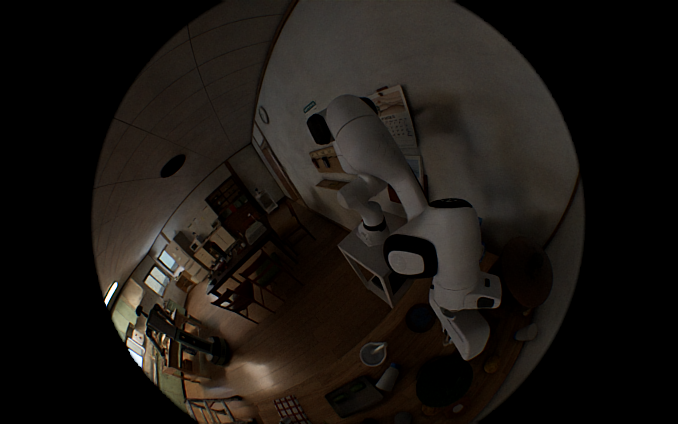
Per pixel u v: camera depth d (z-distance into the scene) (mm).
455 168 456
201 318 1783
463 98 229
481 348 71
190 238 3136
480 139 281
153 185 754
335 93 622
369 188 557
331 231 2388
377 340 394
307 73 588
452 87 229
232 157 3491
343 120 211
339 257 1883
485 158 307
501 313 153
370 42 253
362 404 185
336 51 366
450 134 377
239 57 387
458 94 233
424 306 409
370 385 248
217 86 547
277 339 1189
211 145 1645
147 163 422
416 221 195
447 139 403
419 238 180
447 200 167
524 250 143
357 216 1618
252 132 2685
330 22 202
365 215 643
